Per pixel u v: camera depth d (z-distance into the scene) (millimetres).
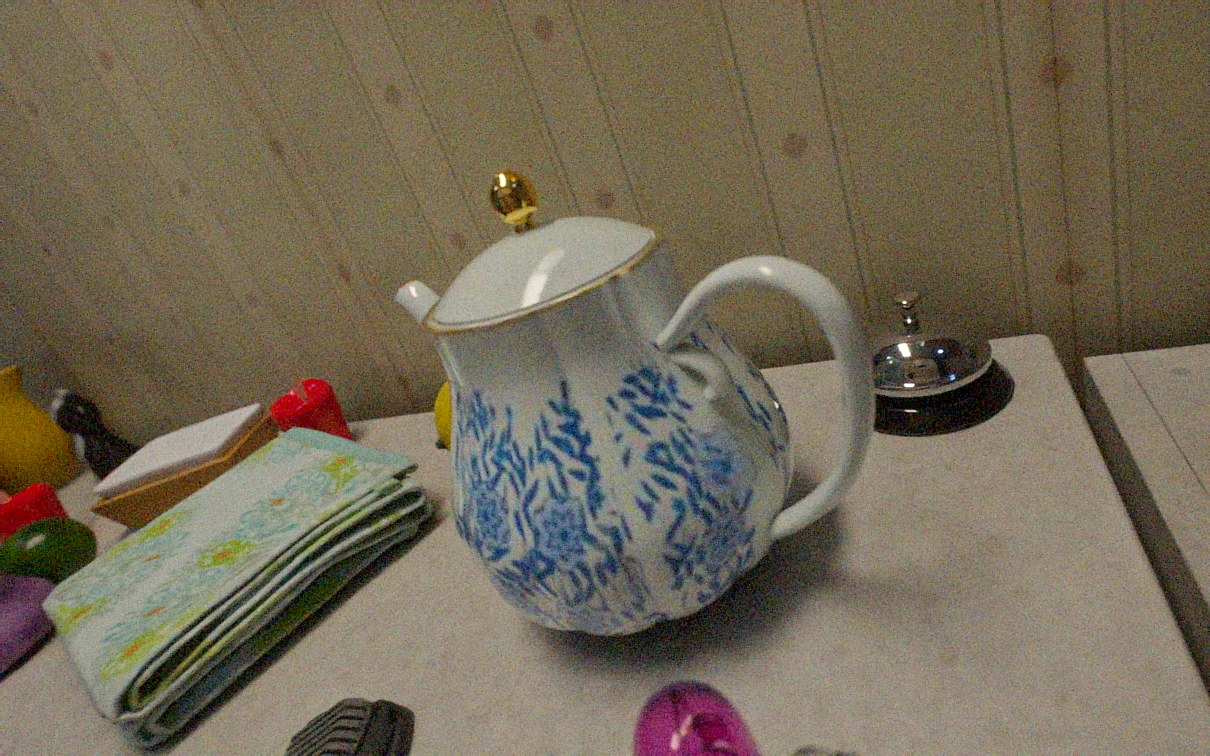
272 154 509
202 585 344
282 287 580
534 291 207
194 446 595
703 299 195
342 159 488
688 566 214
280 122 491
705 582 220
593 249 217
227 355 658
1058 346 375
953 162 348
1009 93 325
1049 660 196
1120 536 227
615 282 208
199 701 304
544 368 209
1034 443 282
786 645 232
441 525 387
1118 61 304
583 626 228
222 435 595
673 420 216
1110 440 321
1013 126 331
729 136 382
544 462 211
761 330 436
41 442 722
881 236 380
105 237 633
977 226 359
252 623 320
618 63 384
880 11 327
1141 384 323
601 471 210
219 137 520
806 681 217
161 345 690
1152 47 297
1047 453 274
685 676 235
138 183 579
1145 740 170
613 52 382
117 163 576
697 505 212
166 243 606
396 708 255
